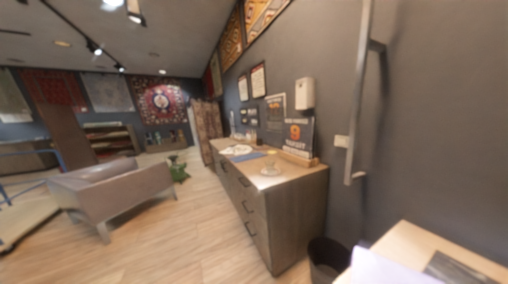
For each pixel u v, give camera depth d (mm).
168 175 1645
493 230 433
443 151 488
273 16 1061
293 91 1062
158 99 4206
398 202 630
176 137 4633
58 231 1358
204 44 2450
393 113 583
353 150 619
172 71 3817
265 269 946
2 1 1414
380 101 613
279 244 847
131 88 3892
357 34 636
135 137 4100
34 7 1505
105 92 3660
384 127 619
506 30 358
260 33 1277
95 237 1269
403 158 584
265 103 1447
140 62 3107
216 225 1343
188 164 3086
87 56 2702
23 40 2090
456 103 445
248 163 1030
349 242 899
